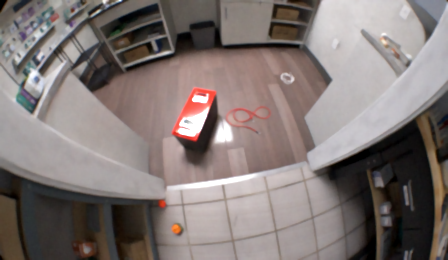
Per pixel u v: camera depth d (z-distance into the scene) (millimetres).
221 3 1033
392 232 387
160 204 856
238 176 992
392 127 315
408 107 226
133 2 782
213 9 1434
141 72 1489
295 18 1280
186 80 1383
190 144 956
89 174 329
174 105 1253
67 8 687
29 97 156
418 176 222
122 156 707
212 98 959
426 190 156
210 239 807
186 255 749
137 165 857
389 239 363
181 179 984
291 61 1521
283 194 928
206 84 1350
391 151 412
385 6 310
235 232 828
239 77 1385
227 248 779
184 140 912
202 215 879
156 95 1314
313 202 887
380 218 461
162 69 1481
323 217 830
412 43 255
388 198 498
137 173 651
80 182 280
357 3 548
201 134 917
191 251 764
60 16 629
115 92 1375
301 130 1135
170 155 1059
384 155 460
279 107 1231
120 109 1262
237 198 928
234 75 1398
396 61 277
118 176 491
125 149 750
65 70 292
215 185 966
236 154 1060
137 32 1393
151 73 1464
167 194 936
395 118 295
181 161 1040
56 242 200
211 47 1625
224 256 752
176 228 784
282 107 1231
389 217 390
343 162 1001
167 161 1040
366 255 587
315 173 979
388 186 516
